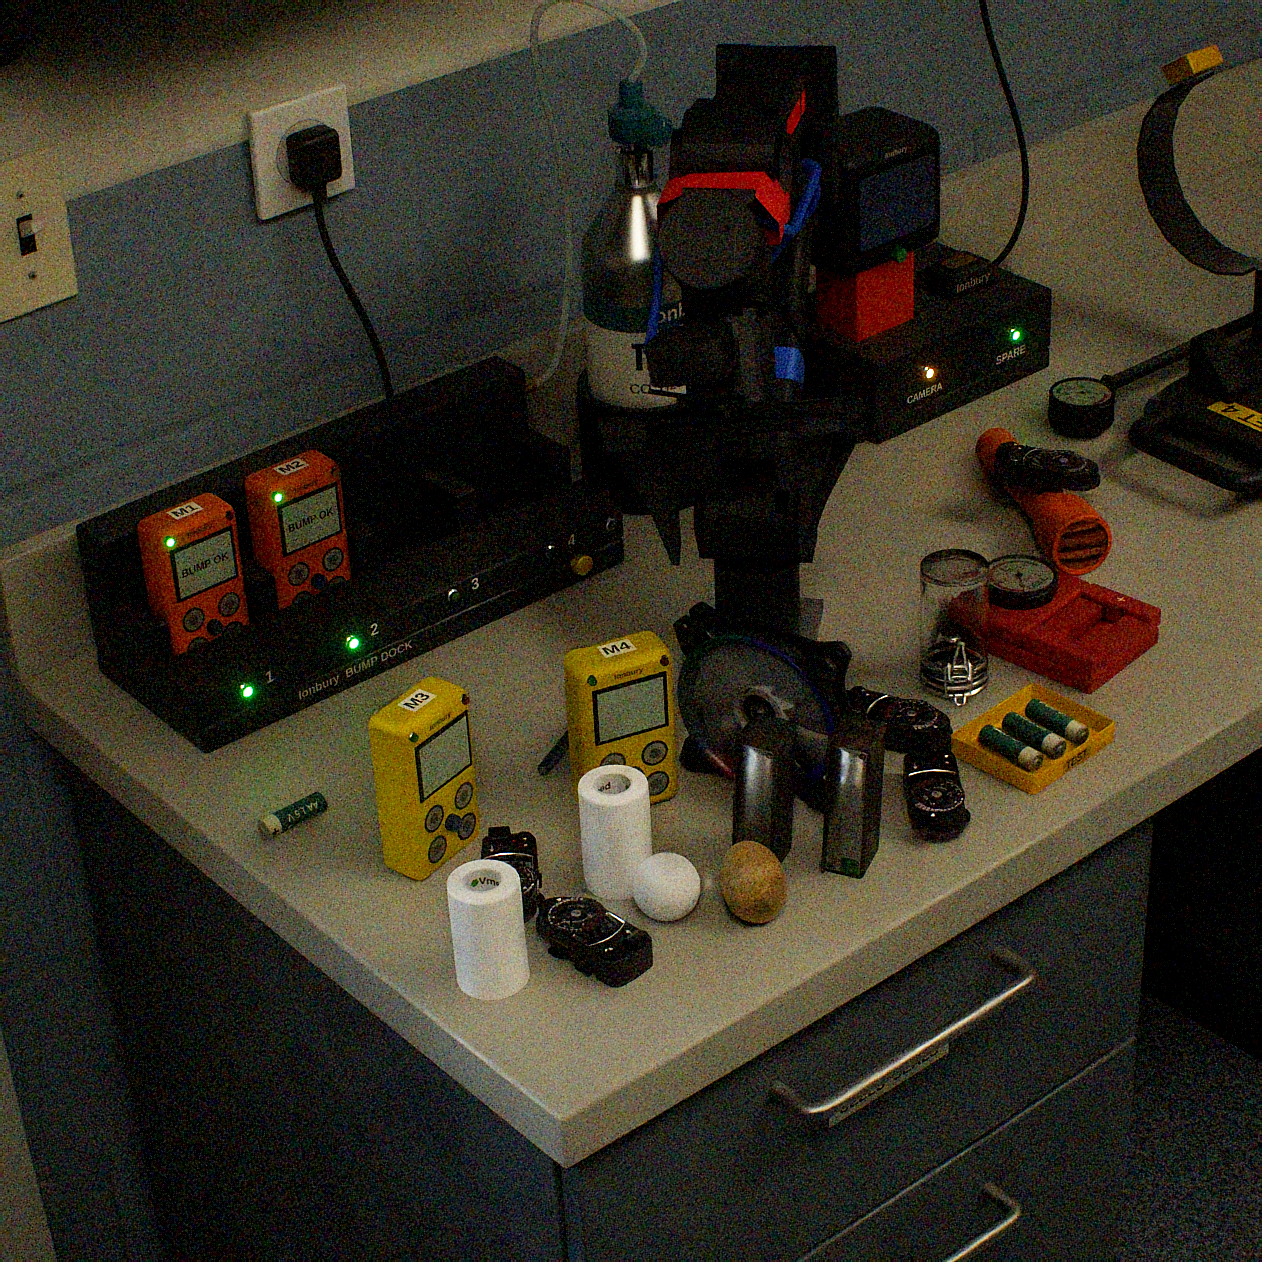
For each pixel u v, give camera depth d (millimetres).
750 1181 1743
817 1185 1796
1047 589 1954
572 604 2050
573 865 1774
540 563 2039
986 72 2452
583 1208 1641
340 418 2051
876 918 1712
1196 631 1979
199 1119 2102
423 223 2104
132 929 2057
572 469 2229
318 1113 1904
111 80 1869
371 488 2052
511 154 2132
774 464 1908
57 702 1967
